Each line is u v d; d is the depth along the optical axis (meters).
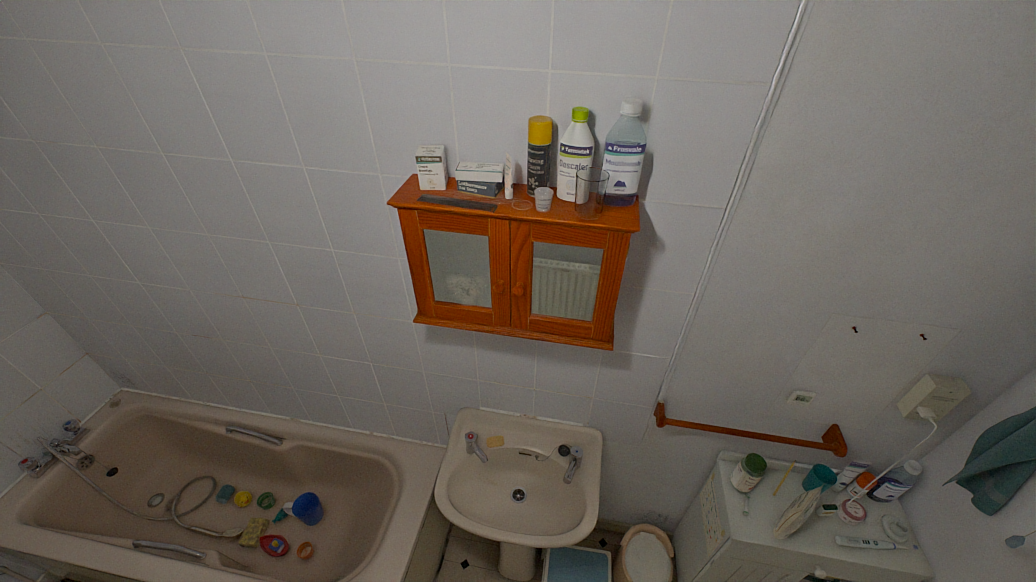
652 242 1.046
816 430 1.397
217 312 1.557
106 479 1.970
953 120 0.780
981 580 1.155
